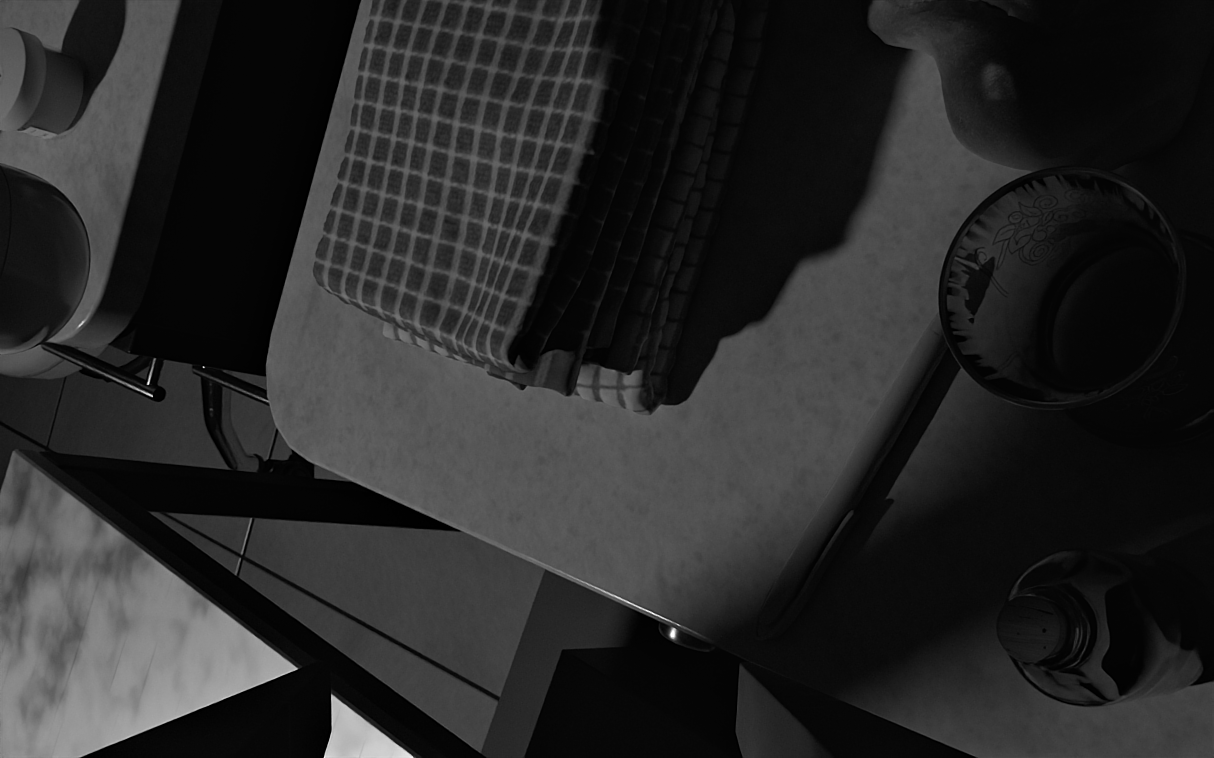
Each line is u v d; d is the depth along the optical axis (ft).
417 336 1.749
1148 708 1.286
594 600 3.906
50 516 2.588
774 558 1.553
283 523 5.880
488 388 1.860
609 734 3.411
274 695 0.531
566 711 3.503
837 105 1.581
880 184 1.533
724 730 3.342
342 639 5.559
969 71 1.351
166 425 6.496
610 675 3.459
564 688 3.516
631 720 3.376
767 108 1.641
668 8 1.527
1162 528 1.300
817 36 1.611
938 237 1.481
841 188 1.563
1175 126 1.309
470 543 5.198
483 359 1.565
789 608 1.500
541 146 1.548
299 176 2.781
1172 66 1.261
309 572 5.736
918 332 1.481
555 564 1.747
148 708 2.323
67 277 1.330
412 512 3.479
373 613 5.469
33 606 2.582
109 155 2.523
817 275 1.568
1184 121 1.337
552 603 3.999
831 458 1.525
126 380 3.036
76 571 2.510
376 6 1.761
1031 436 1.389
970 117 1.378
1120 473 1.330
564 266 1.522
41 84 2.504
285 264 2.808
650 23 1.500
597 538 1.712
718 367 1.634
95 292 2.491
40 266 1.303
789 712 0.519
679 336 1.660
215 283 2.692
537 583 4.970
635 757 3.354
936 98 1.505
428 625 5.275
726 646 1.577
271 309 2.809
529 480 1.793
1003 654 1.377
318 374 2.080
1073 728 1.326
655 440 1.677
